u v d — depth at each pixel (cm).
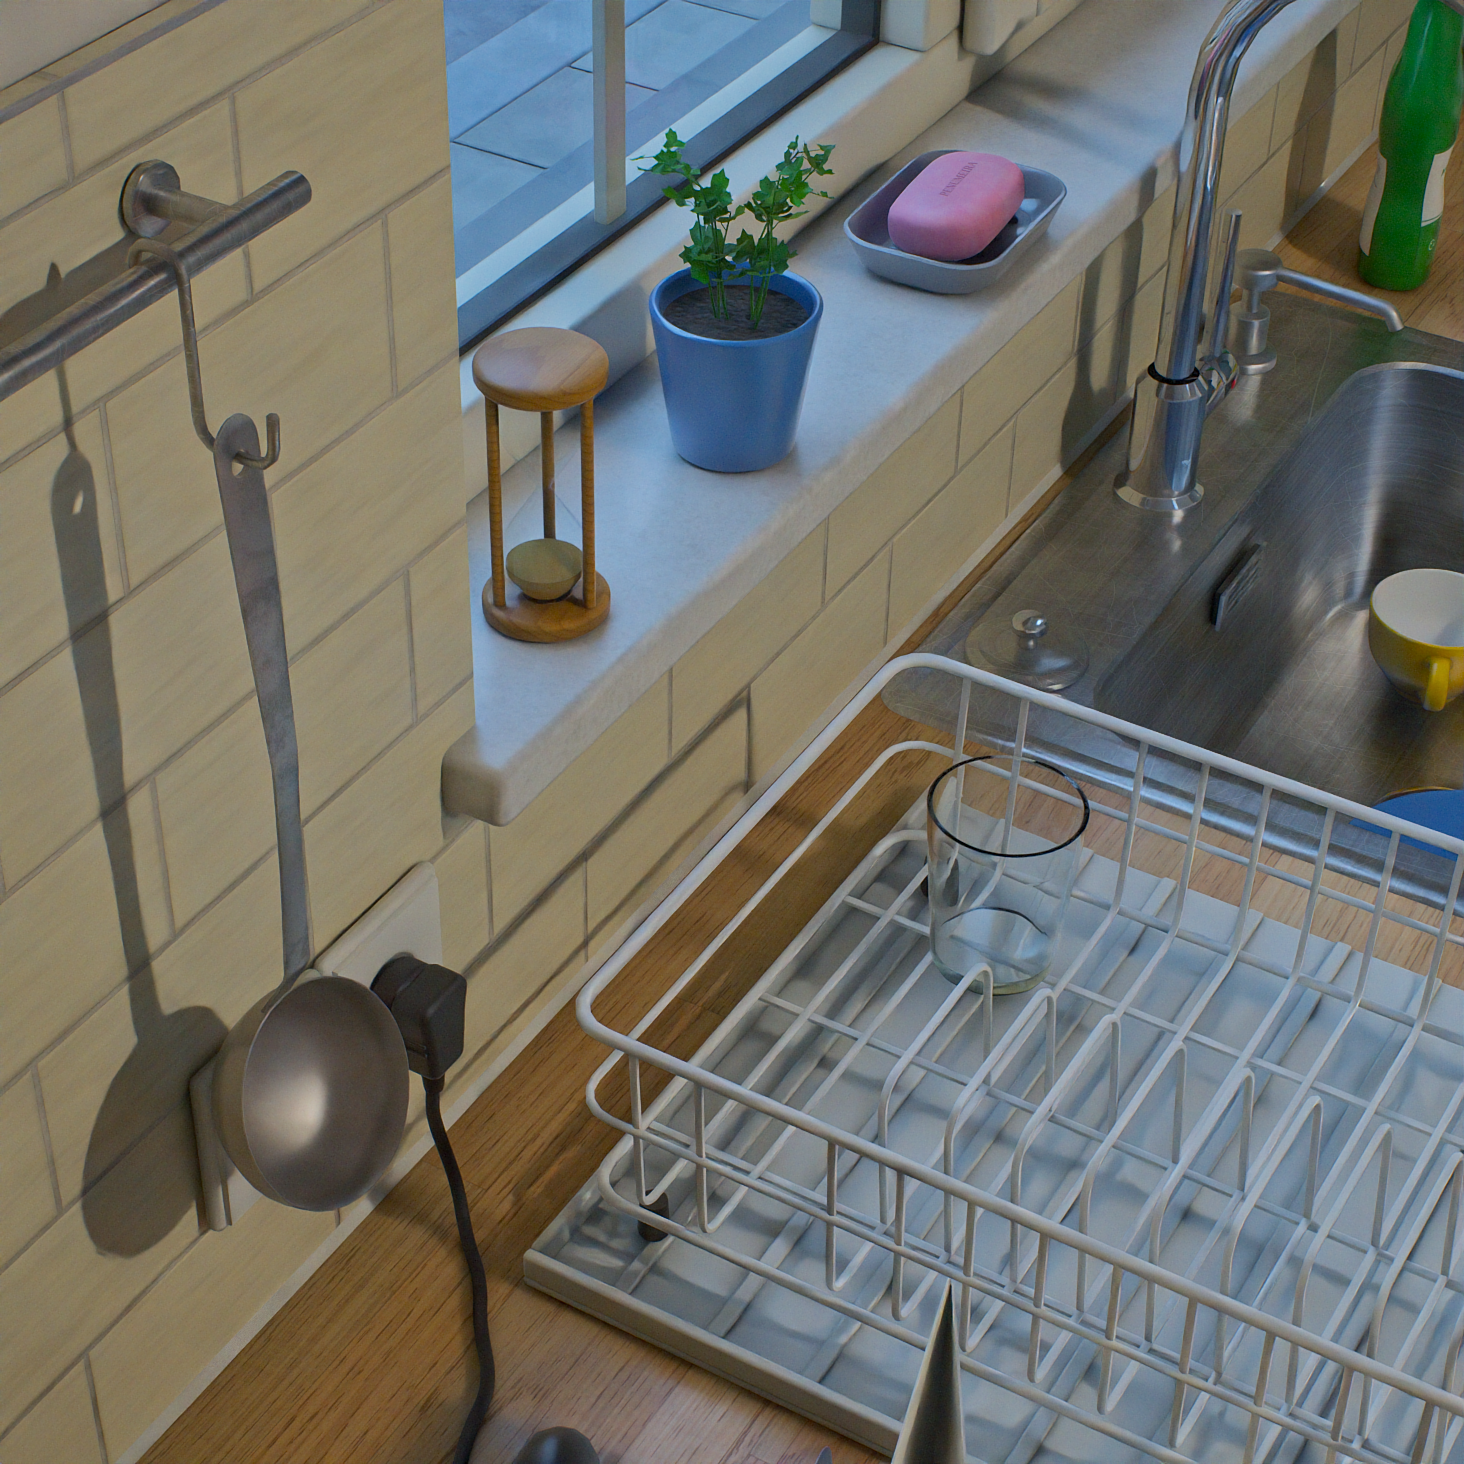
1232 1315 103.2
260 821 106.1
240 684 102.0
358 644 108.1
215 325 93.7
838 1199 124.1
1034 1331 110.3
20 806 93.0
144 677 96.7
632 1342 118.2
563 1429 89.8
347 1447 113.7
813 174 151.2
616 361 138.9
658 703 133.1
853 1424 113.7
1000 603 160.2
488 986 127.3
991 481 162.3
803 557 142.4
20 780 92.6
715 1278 120.5
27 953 96.0
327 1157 105.4
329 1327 118.5
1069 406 169.7
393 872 116.3
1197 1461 113.4
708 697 137.9
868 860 137.8
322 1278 120.6
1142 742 130.2
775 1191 113.8
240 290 94.3
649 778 135.0
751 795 146.1
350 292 99.9
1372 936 128.7
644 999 134.5
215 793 102.9
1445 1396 100.1
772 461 133.7
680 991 135.0
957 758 136.1
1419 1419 115.2
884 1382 116.2
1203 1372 114.1
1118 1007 130.3
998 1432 114.3
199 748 101.0
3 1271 101.0
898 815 145.6
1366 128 206.2
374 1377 116.5
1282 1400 113.1
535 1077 130.3
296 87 93.3
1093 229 154.6
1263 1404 105.9
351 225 98.6
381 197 99.7
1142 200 159.9
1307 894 141.3
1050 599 160.6
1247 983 135.5
